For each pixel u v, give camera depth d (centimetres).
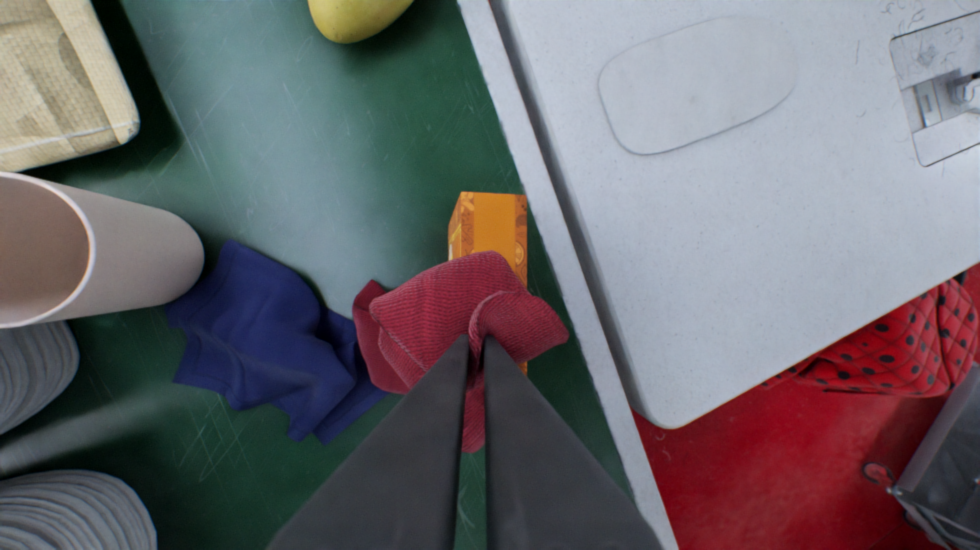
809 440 137.2
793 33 39.1
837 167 40.6
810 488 137.3
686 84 35.5
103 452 24.3
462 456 29.9
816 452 138.0
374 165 28.3
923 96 44.1
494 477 6.5
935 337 84.2
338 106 27.7
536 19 32.3
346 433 27.9
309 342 23.6
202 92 25.6
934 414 152.9
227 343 23.1
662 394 35.4
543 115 32.8
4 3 20.0
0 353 20.5
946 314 84.6
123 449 24.6
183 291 24.5
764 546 132.4
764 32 37.7
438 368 11.2
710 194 36.7
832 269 40.4
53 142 21.3
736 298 37.4
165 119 25.1
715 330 36.8
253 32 26.4
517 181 31.0
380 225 28.4
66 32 21.1
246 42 26.3
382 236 28.4
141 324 24.8
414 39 29.0
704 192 36.5
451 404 8.9
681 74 35.3
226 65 26.0
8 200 18.2
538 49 32.4
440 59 29.5
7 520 18.7
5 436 23.1
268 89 26.6
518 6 32.0
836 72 40.5
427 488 5.9
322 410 24.2
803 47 39.4
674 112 35.2
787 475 134.8
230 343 22.8
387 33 28.5
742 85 37.0
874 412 144.9
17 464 23.3
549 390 31.7
